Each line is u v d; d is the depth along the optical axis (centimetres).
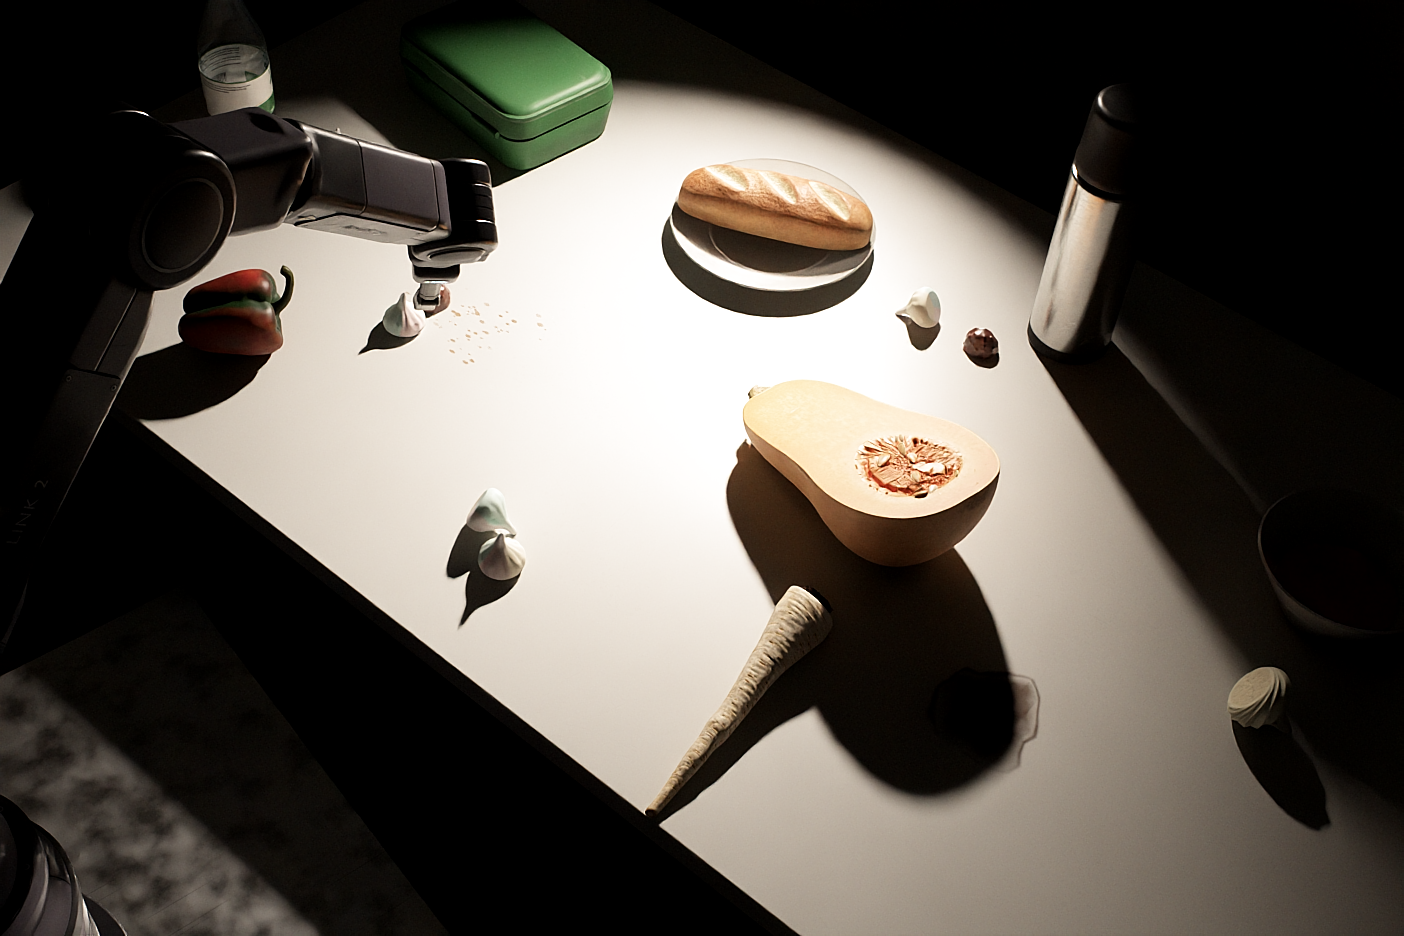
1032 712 133.8
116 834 134.0
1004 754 131.0
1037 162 226.9
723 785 127.5
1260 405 158.7
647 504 145.7
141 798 136.3
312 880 132.4
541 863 203.9
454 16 179.6
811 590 135.7
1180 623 140.7
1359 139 256.0
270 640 223.1
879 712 132.9
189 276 93.9
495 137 171.6
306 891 131.8
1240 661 138.5
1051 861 125.0
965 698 134.2
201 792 137.0
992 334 159.9
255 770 138.6
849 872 123.3
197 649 146.2
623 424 151.8
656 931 199.0
